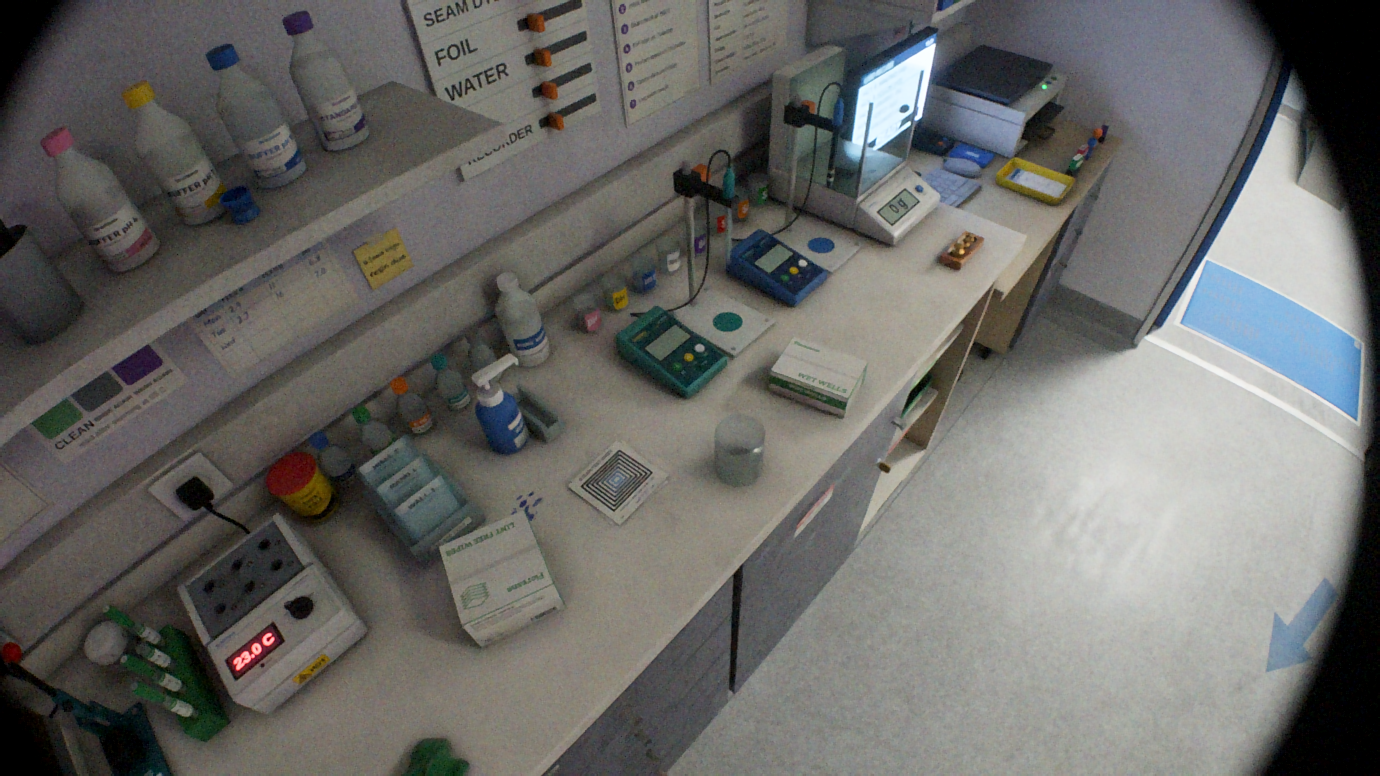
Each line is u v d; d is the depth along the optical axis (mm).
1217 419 1949
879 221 1241
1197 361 2121
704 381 1039
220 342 795
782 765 1435
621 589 829
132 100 498
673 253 1222
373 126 696
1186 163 1730
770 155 1327
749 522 878
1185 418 1967
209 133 666
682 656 917
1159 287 2018
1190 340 2194
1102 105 1817
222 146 684
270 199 607
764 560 983
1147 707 1409
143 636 741
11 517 672
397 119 702
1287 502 1712
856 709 1503
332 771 698
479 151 660
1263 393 1995
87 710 670
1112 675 1475
